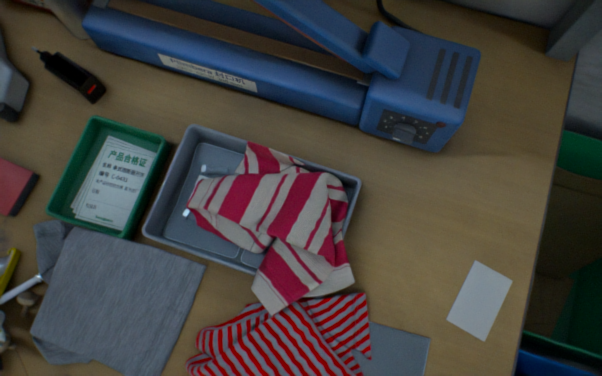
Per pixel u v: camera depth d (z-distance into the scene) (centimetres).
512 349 50.5
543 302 122.9
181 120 57.7
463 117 46.6
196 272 52.5
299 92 52.4
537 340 77.7
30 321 51.6
